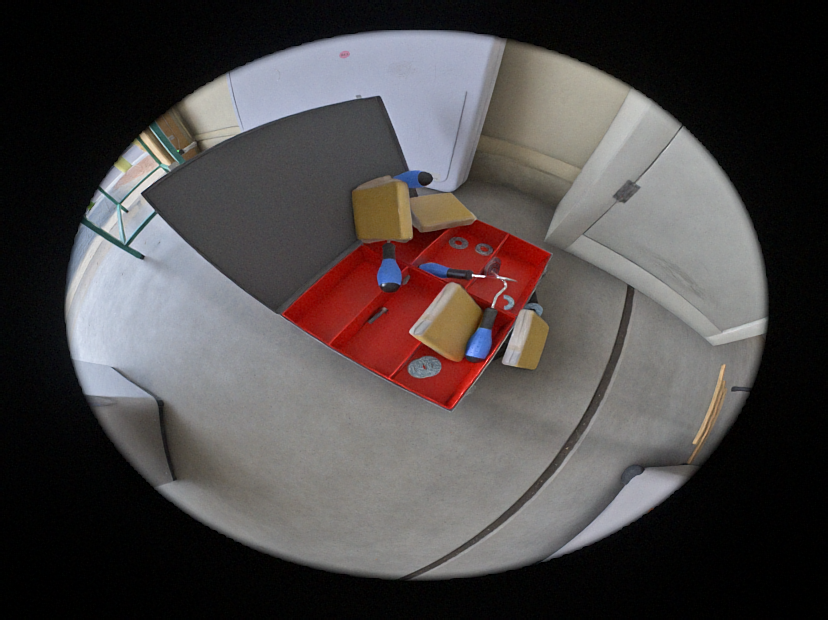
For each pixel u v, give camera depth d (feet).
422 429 1.378
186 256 1.872
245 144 0.678
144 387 1.347
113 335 1.519
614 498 0.982
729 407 1.113
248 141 0.677
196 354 1.517
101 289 1.769
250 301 1.686
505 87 0.998
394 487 1.204
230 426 1.319
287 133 0.790
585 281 1.753
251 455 1.240
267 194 0.936
